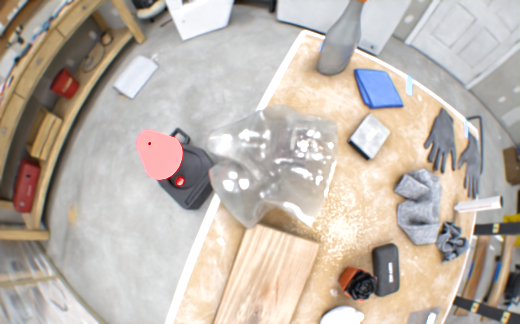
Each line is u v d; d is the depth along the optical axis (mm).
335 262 360
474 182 391
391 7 831
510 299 623
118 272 1010
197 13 1152
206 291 346
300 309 340
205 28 1347
